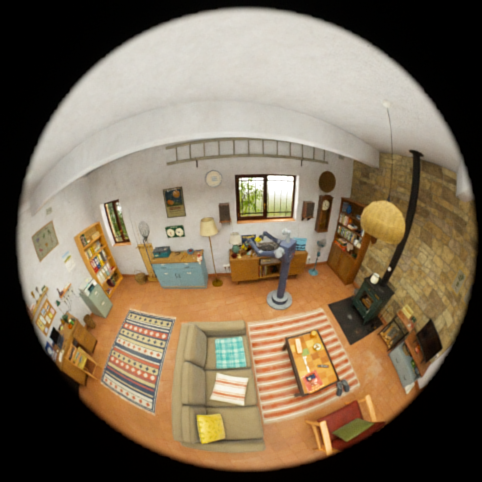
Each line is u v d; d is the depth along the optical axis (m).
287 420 0.727
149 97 0.543
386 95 0.241
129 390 0.760
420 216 1.088
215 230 2.667
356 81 0.300
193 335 1.399
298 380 1.091
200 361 1.235
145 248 2.902
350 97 0.530
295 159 2.512
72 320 0.869
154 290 2.987
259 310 2.635
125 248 2.918
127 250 2.951
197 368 1.124
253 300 2.871
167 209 2.668
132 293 2.779
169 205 2.638
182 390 0.757
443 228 0.585
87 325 1.444
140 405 0.596
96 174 1.920
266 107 1.056
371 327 1.749
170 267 2.786
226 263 3.430
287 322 2.335
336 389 0.996
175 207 2.676
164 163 2.253
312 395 1.035
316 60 0.260
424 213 0.989
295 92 0.722
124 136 0.778
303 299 2.797
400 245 1.391
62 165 0.449
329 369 1.122
